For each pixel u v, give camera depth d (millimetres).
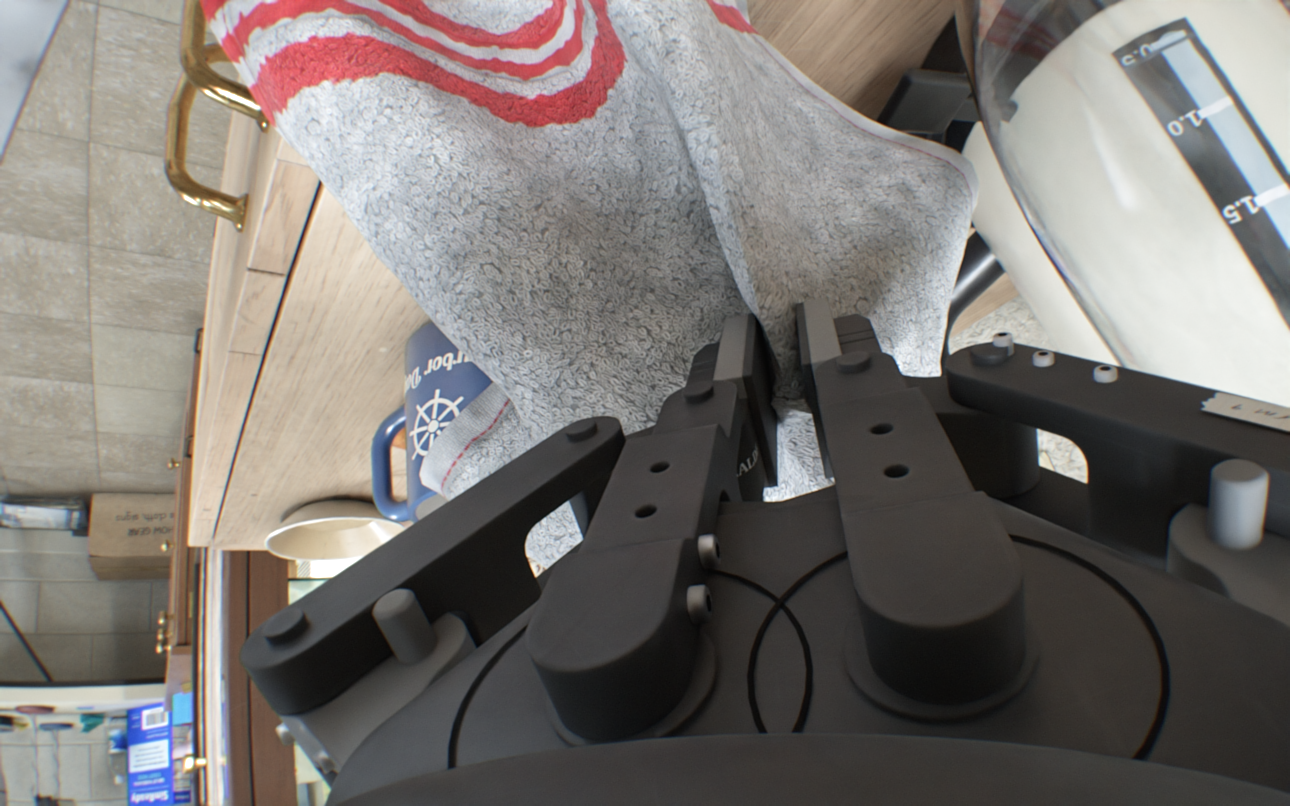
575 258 153
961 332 539
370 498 555
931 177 191
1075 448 463
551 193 161
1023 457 97
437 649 81
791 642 60
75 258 1360
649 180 161
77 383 1728
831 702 53
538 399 148
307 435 442
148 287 1499
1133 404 77
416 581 84
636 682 52
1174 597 53
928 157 198
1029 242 262
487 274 147
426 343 355
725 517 80
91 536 2206
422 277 151
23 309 1438
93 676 2339
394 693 76
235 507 513
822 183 184
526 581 96
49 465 2047
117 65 1031
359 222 157
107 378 1745
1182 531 68
